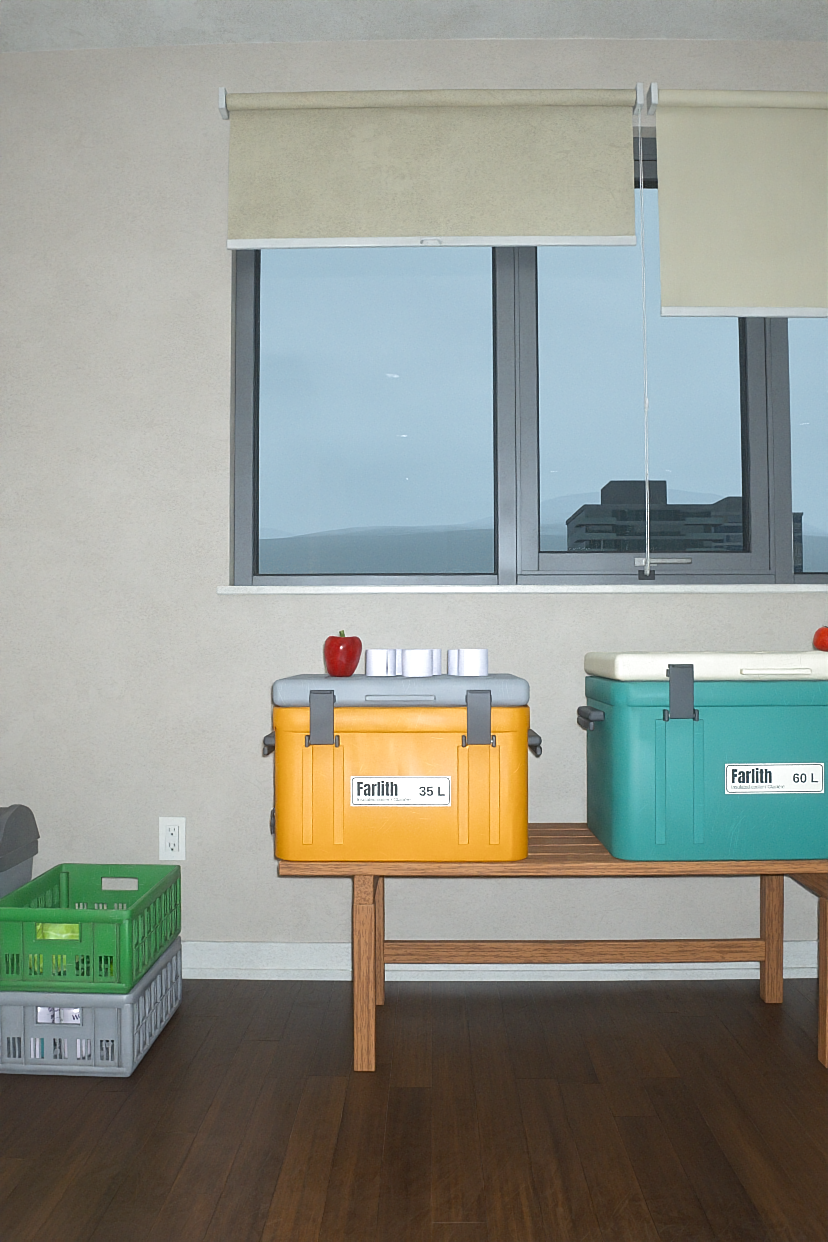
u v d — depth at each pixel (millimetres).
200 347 2507
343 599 2485
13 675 2496
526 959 2267
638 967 2436
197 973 2444
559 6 2375
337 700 1915
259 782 2478
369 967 1909
